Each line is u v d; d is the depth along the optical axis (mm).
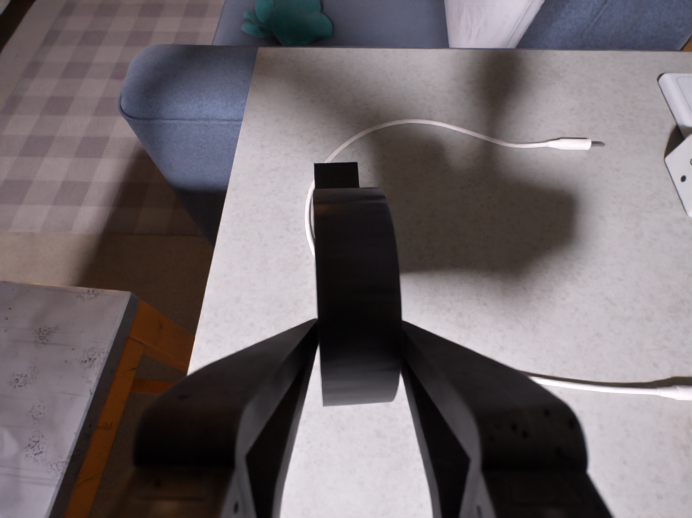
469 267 271
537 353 244
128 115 549
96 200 1212
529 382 81
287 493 213
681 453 218
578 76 355
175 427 69
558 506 61
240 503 71
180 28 1590
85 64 1501
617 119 331
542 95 345
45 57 1523
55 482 217
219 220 775
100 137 1330
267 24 844
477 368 90
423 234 284
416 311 258
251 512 78
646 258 272
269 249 281
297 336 118
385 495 211
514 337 249
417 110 340
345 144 320
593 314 255
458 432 77
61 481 219
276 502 97
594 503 61
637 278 266
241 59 560
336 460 219
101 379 245
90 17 1634
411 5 880
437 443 103
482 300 260
